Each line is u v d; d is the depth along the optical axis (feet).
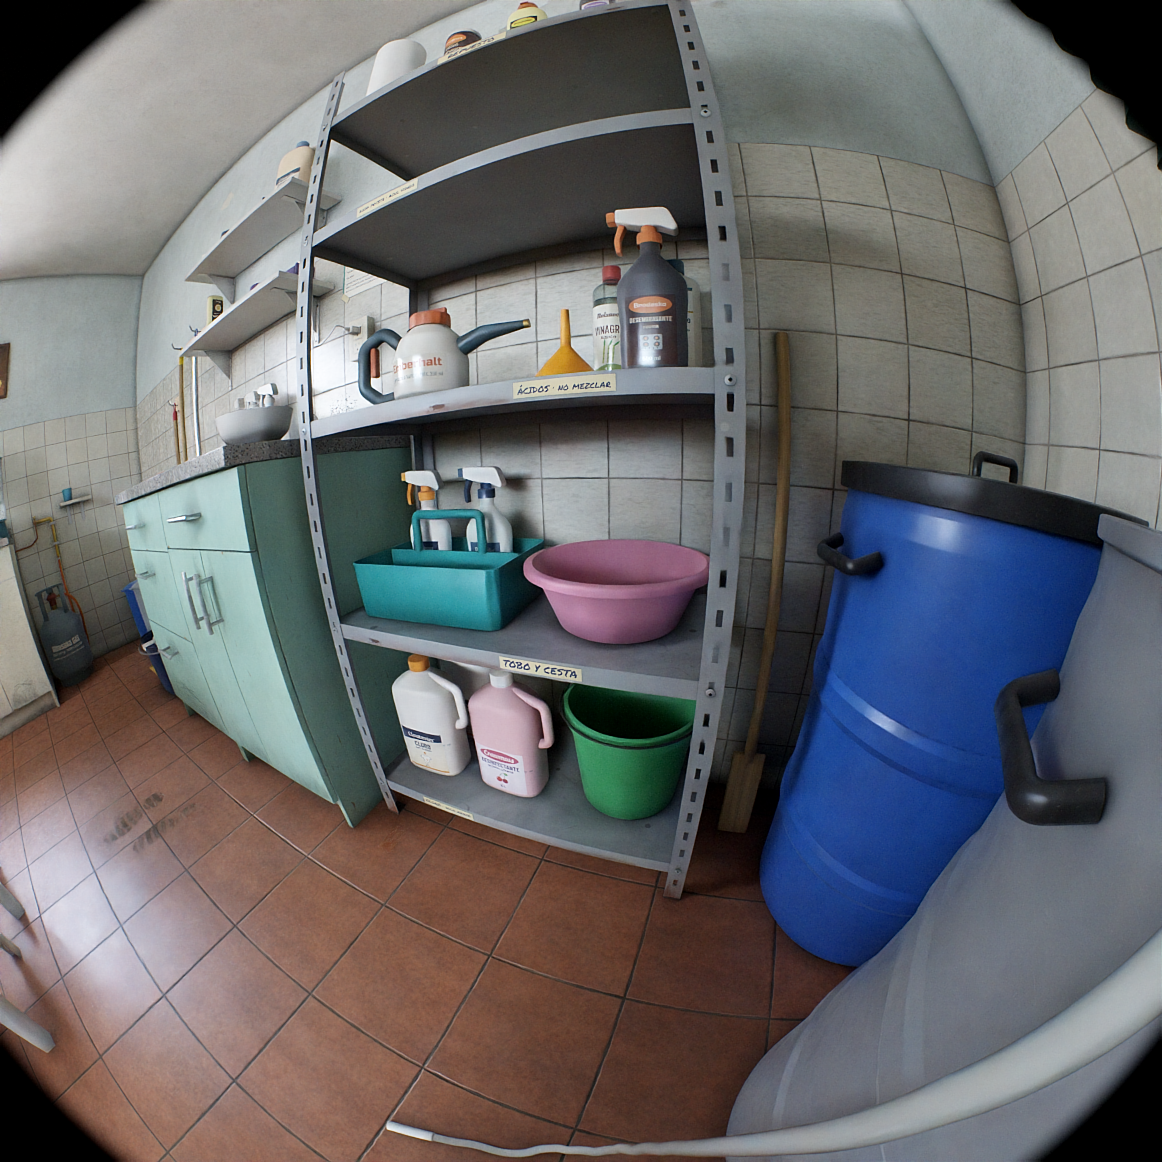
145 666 4.835
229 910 1.744
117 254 2.969
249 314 2.840
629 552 2.680
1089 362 0.892
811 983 1.487
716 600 1.570
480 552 2.495
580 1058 1.267
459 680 3.155
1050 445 1.398
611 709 2.964
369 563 2.540
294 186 2.082
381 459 2.870
